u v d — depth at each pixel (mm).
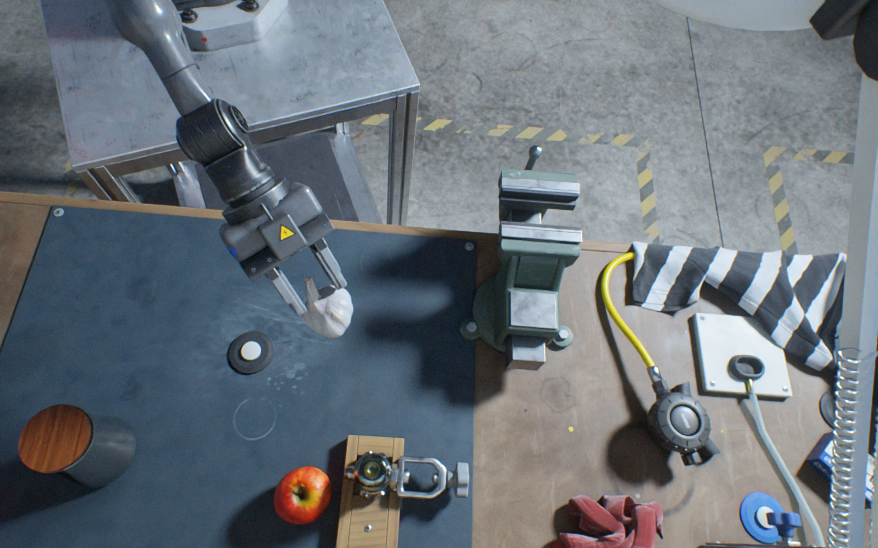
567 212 2022
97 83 960
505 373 858
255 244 567
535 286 800
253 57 1005
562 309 904
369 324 869
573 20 2375
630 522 766
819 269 958
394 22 2304
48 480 758
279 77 993
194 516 753
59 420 664
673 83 2282
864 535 808
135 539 739
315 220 584
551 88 2232
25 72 2084
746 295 902
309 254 907
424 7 2346
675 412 789
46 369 812
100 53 984
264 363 830
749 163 2157
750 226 2051
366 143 2075
